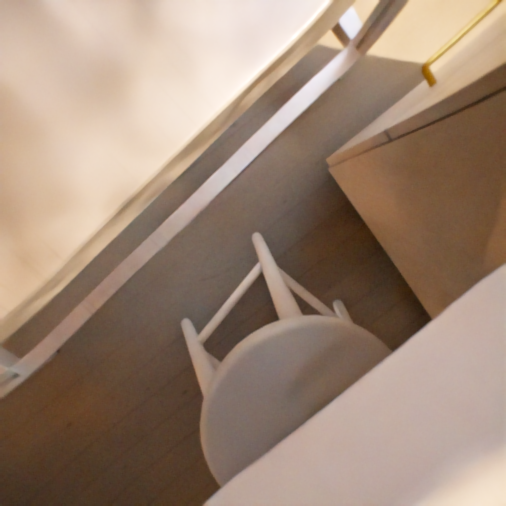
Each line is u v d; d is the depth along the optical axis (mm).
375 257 838
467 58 485
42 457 816
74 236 140
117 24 131
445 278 596
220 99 139
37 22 129
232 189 773
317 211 803
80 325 643
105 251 761
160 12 132
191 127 139
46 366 785
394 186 531
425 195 471
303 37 145
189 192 763
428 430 54
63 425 810
